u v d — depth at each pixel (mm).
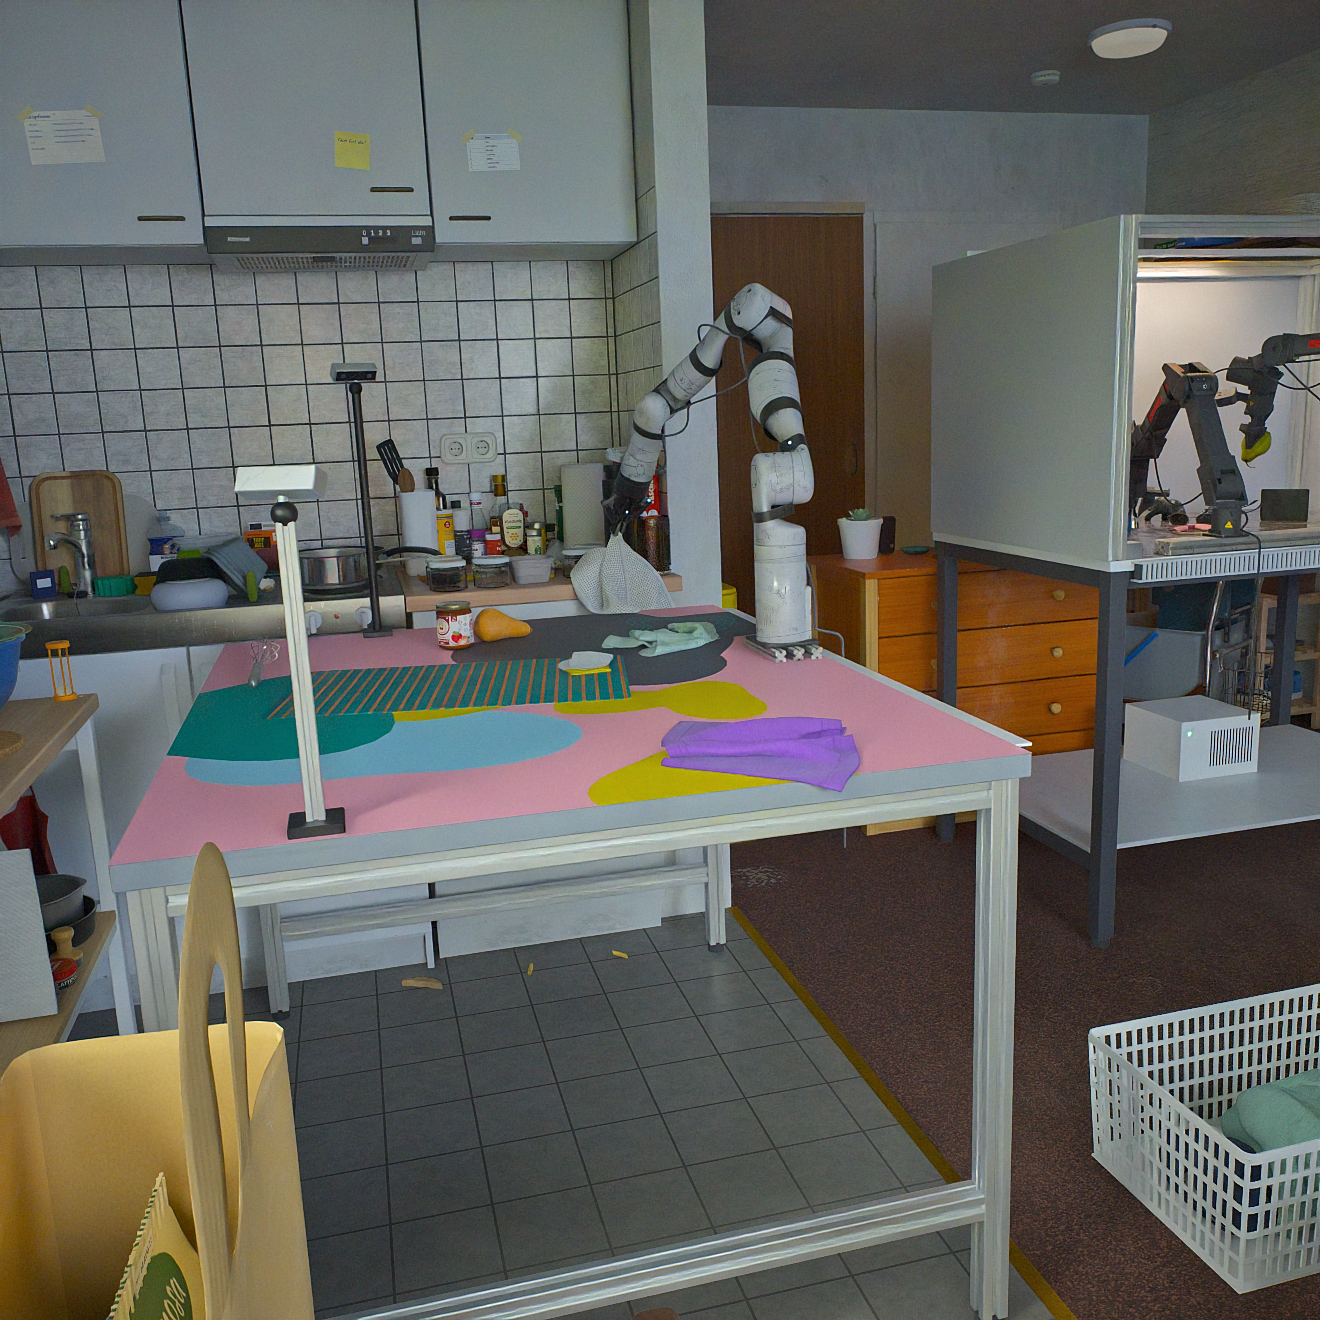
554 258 3130
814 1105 2207
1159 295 3406
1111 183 5177
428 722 1754
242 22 2603
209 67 2603
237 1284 383
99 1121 521
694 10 2666
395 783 1460
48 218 2581
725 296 4807
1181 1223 1809
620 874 2779
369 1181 2039
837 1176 2000
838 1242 1556
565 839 1352
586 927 2964
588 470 2988
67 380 2935
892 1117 2160
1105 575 2628
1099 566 2630
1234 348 3502
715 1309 1715
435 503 2970
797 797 1405
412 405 3150
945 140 4955
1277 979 2607
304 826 1278
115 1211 528
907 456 5149
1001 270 2888
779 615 2095
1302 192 4391
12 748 1571
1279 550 2675
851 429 5048
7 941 1559
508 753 1572
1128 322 2498
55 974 1677
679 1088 2282
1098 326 2546
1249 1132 1893
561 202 2841
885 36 3909
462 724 1734
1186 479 3543
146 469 3018
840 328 4952
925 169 4957
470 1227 1912
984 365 3002
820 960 2788
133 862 1226
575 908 2882
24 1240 499
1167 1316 1666
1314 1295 1694
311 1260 1851
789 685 1894
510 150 2790
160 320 2962
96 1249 530
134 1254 459
